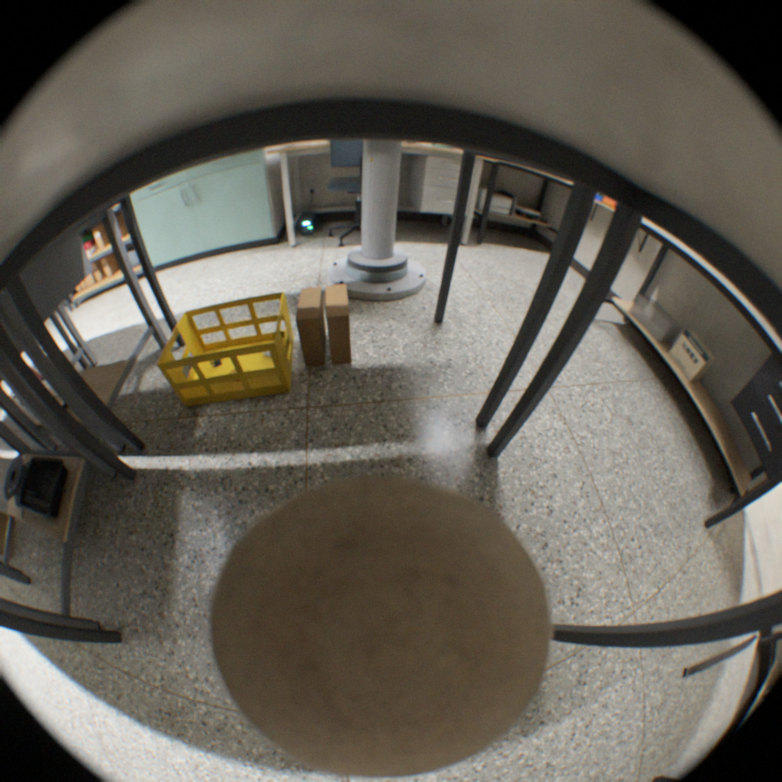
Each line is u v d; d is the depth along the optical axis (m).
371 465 0.748
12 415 0.358
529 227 2.319
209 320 1.137
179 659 0.334
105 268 1.341
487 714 0.112
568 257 0.396
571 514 0.665
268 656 0.141
